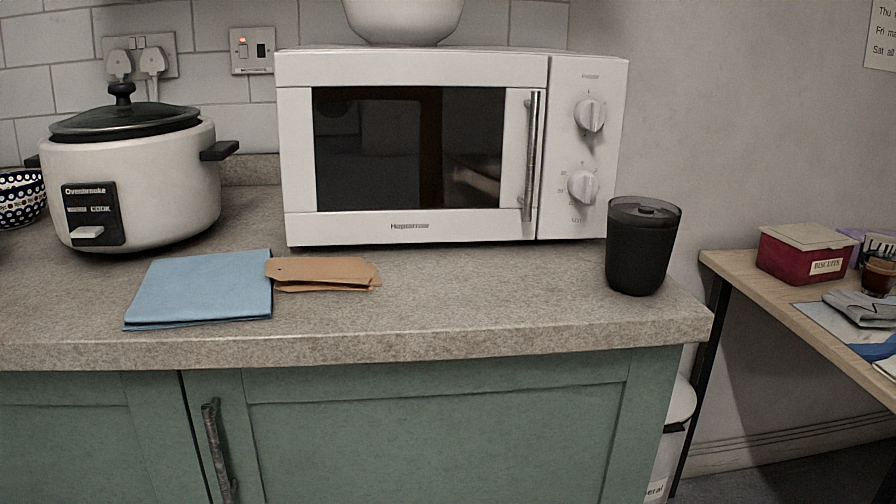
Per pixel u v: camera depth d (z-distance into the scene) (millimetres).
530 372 672
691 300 661
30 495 661
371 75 681
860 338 900
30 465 642
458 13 806
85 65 965
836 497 1485
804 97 1196
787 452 1638
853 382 1591
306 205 734
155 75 968
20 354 531
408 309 626
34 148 1007
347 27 1015
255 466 674
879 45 1163
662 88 1147
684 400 1141
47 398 599
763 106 1192
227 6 968
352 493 721
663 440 1120
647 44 1106
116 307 606
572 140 748
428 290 672
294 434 671
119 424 634
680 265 1324
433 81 694
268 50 1001
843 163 1279
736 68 1149
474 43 1058
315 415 664
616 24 1083
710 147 1215
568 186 765
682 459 1468
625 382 702
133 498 682
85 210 662
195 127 743
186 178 729
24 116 980
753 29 1119
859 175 1299
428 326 592
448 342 593
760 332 1445
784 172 1265
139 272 698
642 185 1229
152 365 557
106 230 675
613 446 741
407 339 585
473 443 713
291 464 689
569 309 635
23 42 926
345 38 1023
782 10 1109
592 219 798
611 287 692
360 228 757
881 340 892
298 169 714
